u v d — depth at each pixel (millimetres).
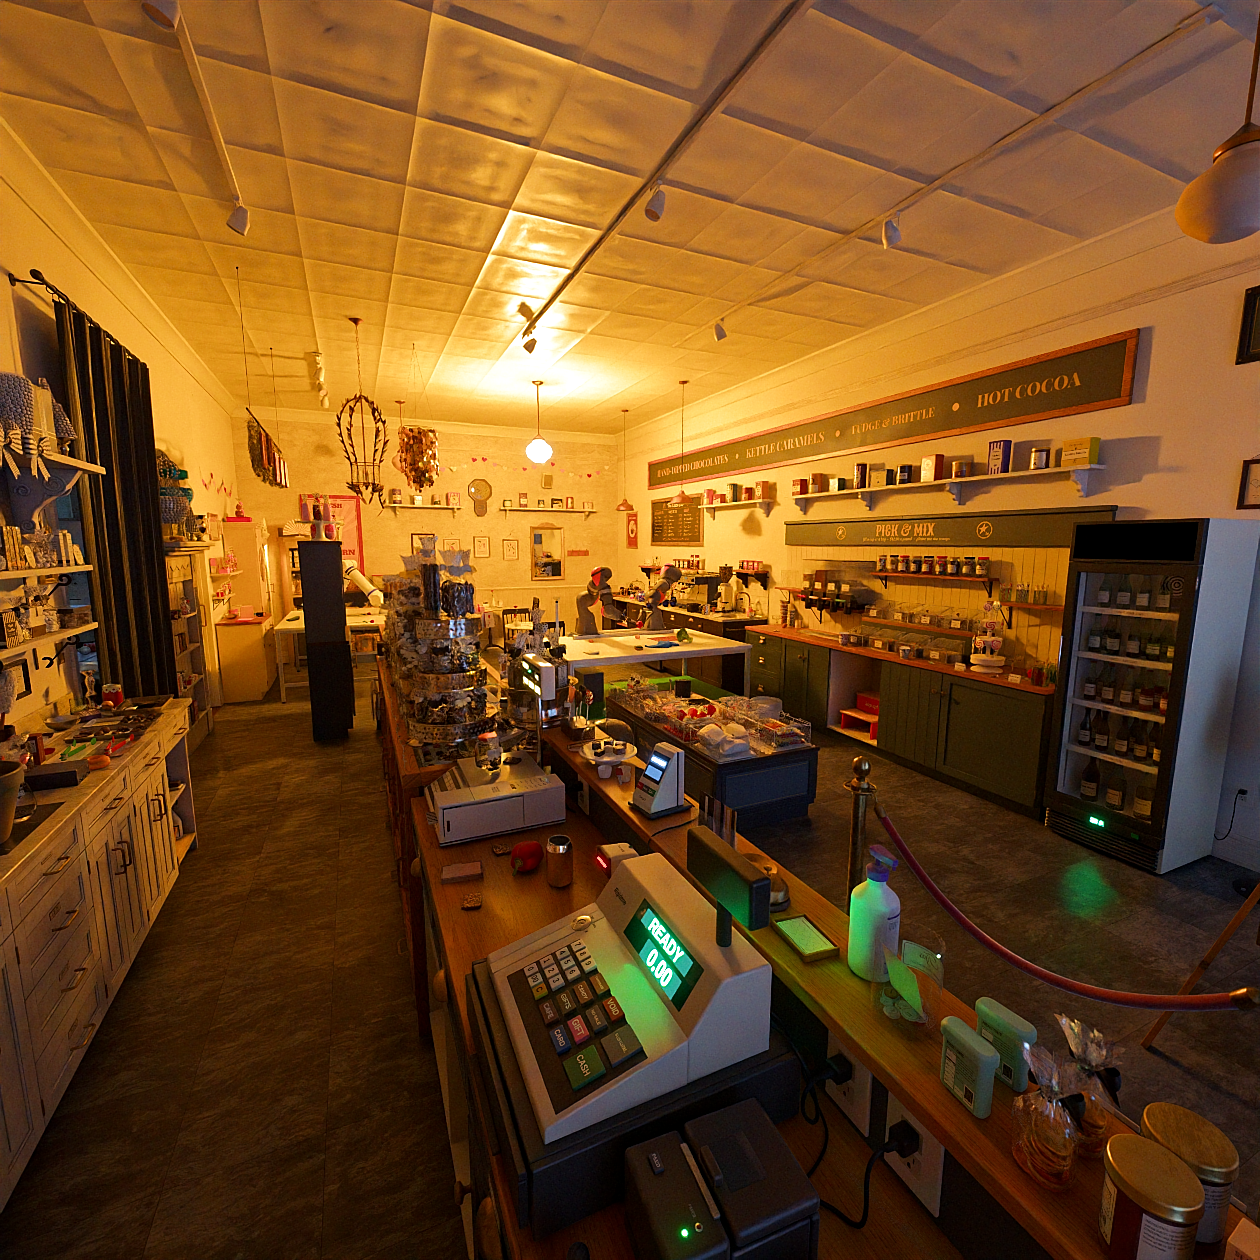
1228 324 3301
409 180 3176
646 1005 902
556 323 5242
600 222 3598
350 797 4273
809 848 3568
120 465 3859
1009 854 3503
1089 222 3591
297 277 4351
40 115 2708
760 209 3447
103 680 3372
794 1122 903
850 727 5517
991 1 2126
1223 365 3330
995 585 4561
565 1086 804
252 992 2418
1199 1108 1927
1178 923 2868
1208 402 3397
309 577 5283
